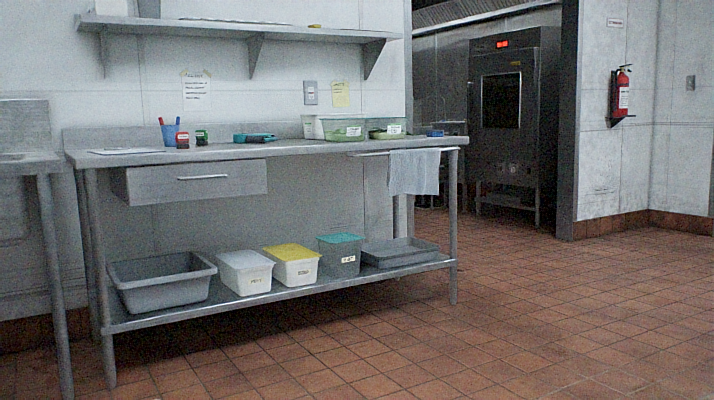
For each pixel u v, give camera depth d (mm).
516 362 2332
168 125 2590
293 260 2538
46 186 1970
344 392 2120
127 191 2115
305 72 3136
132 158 2081
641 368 2249
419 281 3483
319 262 3004
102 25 2422
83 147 2598
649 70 4676
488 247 4299
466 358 2383
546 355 2391
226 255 2669
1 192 1949
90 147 2612
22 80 2471
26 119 2456
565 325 2715
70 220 2631
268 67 3026
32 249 2567
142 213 2789
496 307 2988
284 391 2140
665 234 4573
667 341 2500
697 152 4489
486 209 5947
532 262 3845
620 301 3029
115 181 2393
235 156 2277
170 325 2855
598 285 3311
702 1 4342
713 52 4310
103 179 2682
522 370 2259
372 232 3486
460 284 3401
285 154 2385
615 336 2569
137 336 2722
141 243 2804
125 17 2403
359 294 3264
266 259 2564
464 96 6796
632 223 4795
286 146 2391
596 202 4534
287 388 2163
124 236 2760
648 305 2957
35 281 2588
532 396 2053
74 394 2161
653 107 4763
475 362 2343
